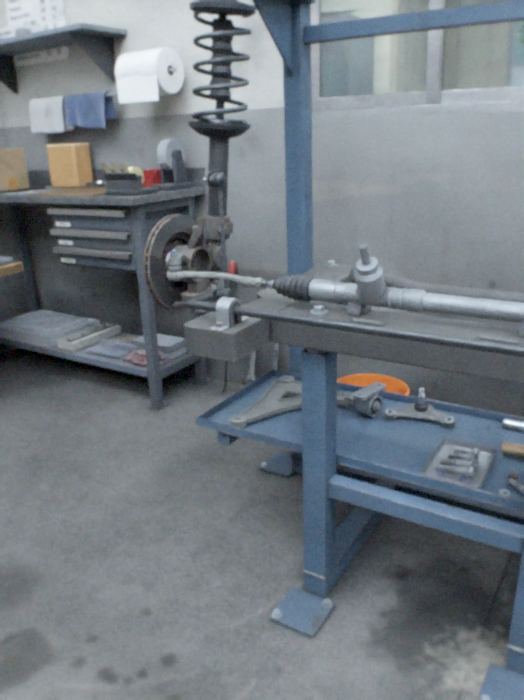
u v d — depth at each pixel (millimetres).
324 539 1420
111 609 1478
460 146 1980
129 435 2363
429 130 2017
